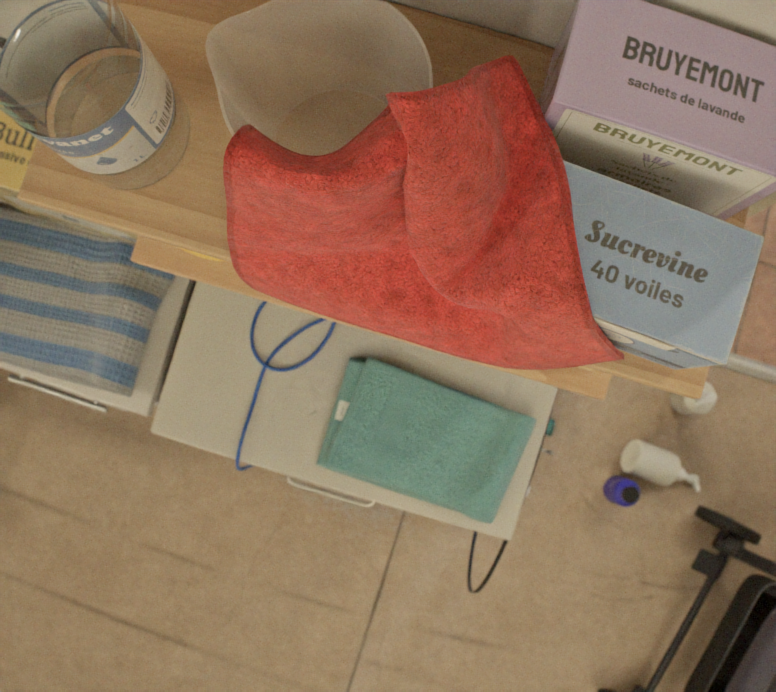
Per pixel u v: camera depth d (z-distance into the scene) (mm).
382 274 631
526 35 651
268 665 2119
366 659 2119
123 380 1271
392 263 628
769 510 2137
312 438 1262
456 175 505
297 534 2141
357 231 581
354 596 2130
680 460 2148
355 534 2141
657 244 543
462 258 558
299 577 2134
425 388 1245
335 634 2123
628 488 1993
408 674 2115
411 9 657
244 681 2116
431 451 1241
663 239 543
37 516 2147
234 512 2146
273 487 2150
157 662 2120
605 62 523
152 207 647
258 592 2132
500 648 2118
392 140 492
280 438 1262
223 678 2117
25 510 2148
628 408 2158
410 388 1245
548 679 2112
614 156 585
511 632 2121
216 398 1267
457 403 1243
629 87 521
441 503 1242
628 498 1991
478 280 558
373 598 2129
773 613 1327
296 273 634
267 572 2135
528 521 2140
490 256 560
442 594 2129
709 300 540
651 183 616
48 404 2167
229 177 505
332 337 1272
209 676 2117
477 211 535
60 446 2159
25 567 2138
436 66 654
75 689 2115
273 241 589
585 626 2121
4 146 1040
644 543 2134
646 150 554
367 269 630
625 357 638
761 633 1318
